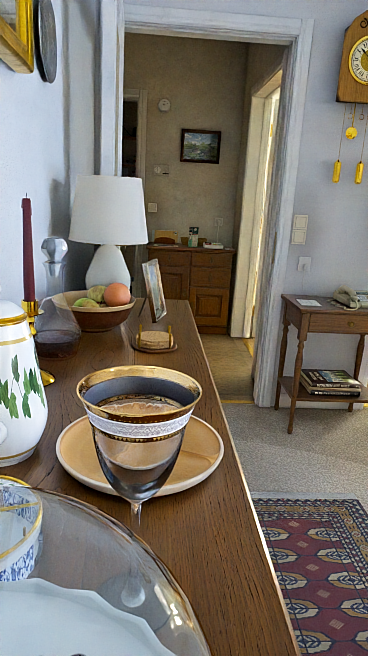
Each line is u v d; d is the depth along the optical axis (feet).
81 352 3.696
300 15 7.795
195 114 14.022
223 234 15.031
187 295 14.192
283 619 1.430
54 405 2.761
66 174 5.683
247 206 13.394
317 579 5.256
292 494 6.772
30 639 0.982
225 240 15.086
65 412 2.682
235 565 1.631
